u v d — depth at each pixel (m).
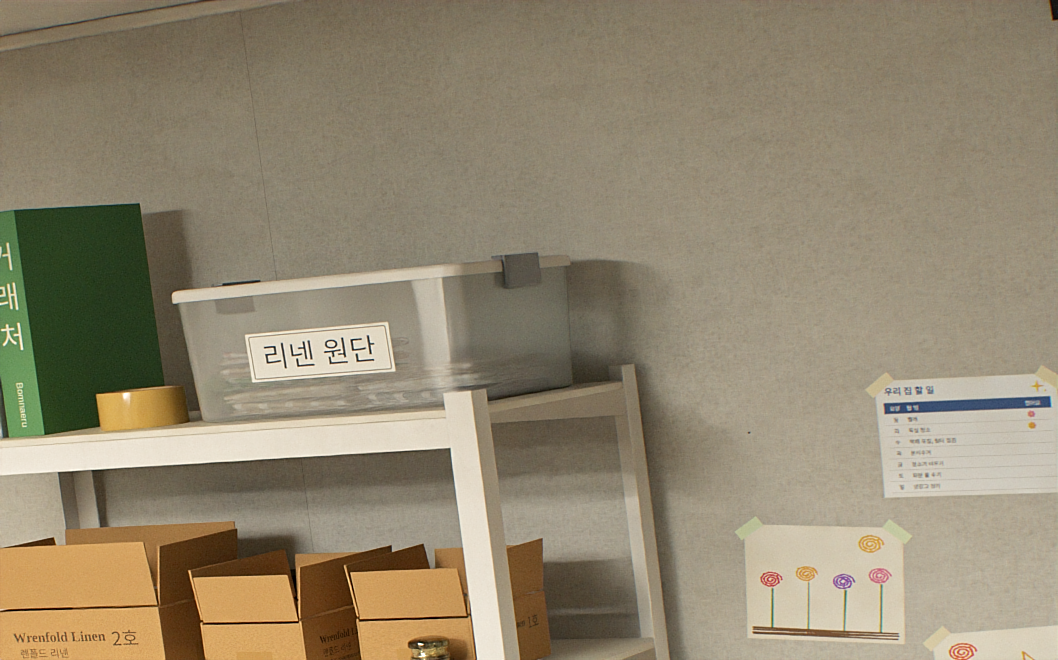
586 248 3.172
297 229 3.377
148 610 3.188
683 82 3.072
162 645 3.186
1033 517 2.932
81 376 3.262
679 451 3.150
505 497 3.281
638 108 3.107
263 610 3.084
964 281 2.932
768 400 3.081
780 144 3.022
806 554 3.084
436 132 3.252
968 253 2.924
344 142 3.321
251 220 3.410
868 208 2.978
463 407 2.834
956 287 2.938
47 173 3.565
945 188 2.926
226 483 3.491
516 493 3.273
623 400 3.147
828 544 3.068
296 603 3.285
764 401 3.084
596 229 3.161
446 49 3.227
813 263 3.025
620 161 3.131
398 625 3.000
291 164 3.366
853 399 3.025
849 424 3.032
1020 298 2.900
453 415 2.841
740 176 3.054
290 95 3.351
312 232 3.366
